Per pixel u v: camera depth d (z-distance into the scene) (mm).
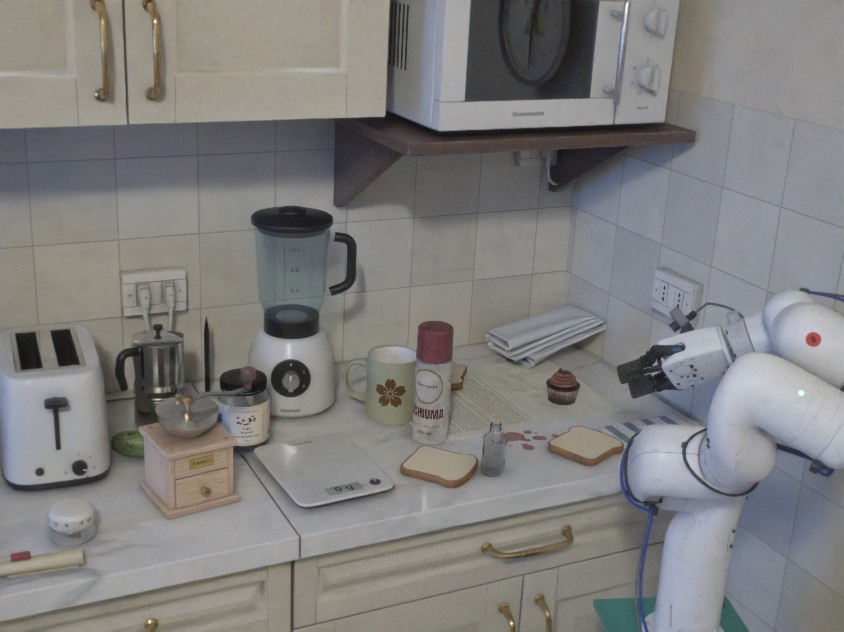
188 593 1655
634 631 1679
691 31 2050
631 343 2319
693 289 2085
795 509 1939
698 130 2061
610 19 1896
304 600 1752
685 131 2030
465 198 2338
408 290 2351
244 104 1723
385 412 2048
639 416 2147
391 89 1971
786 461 1946
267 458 1867
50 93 1593
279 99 1745
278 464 1849
